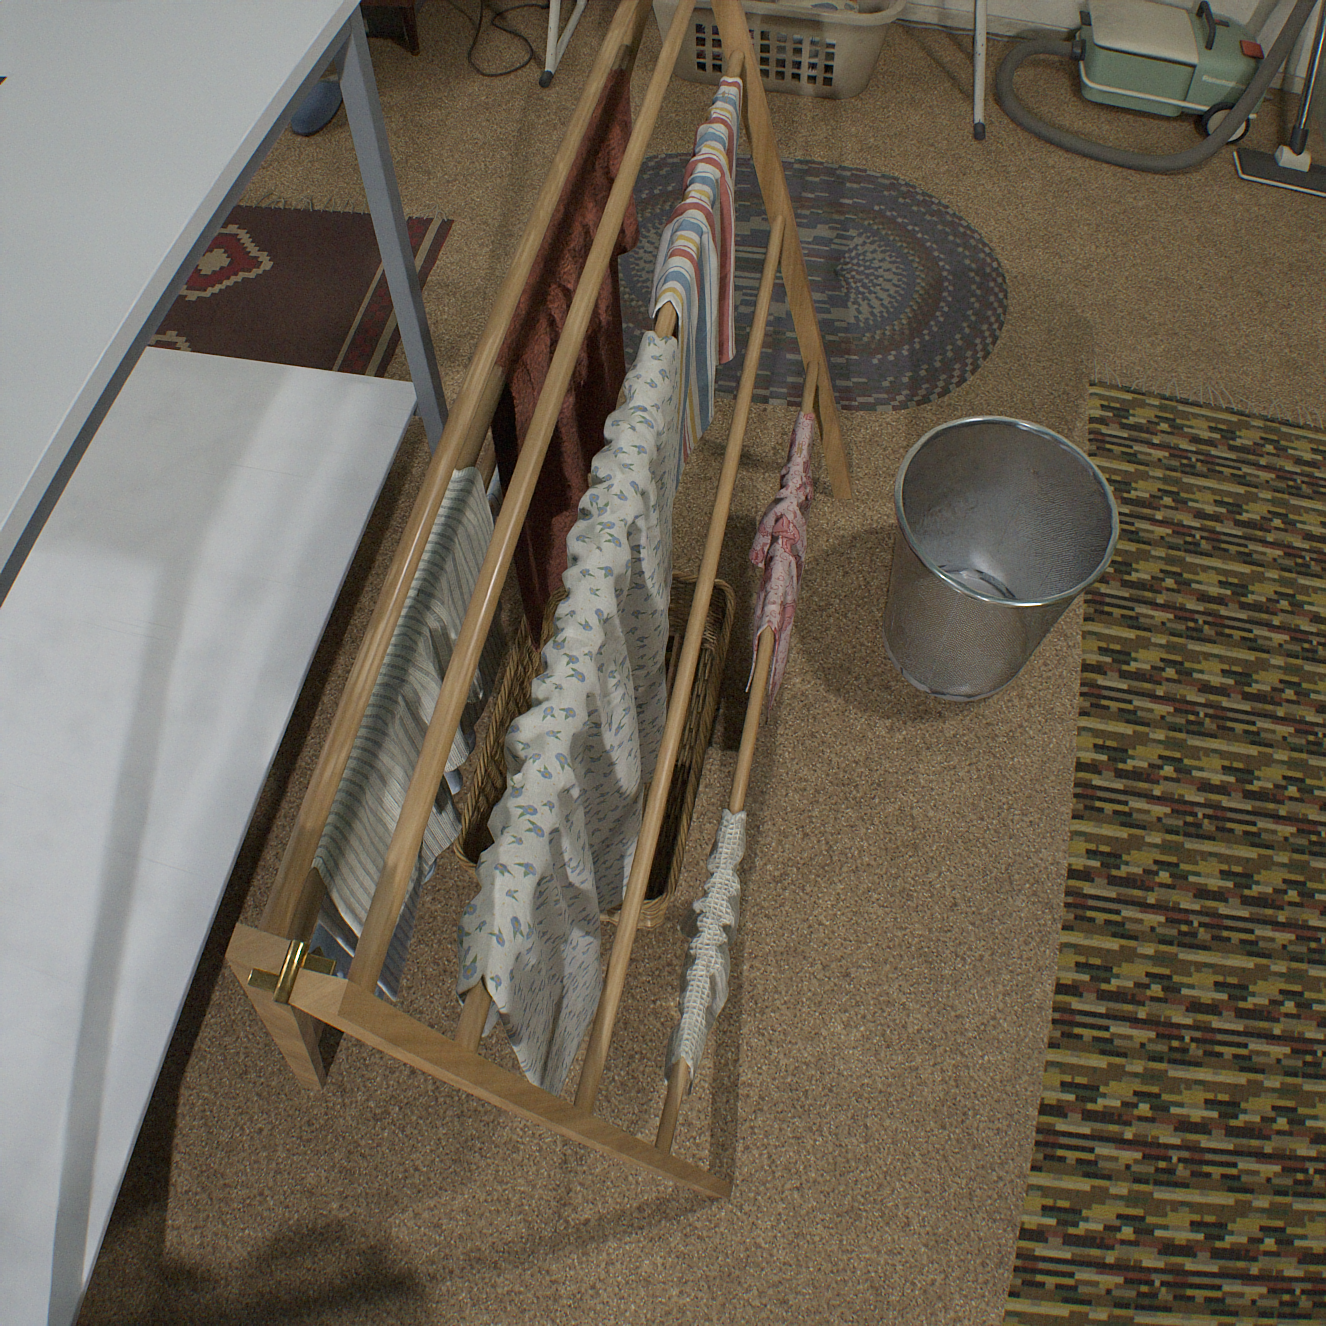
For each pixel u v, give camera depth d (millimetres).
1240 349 1963
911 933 1425
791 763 1575
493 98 2483
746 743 1269
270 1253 1227
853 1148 1273
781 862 1495
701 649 1676
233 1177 1283
